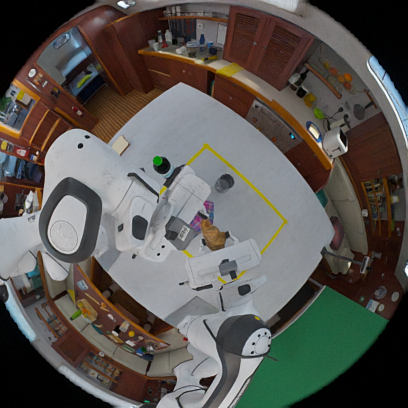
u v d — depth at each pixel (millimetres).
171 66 918
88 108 1607
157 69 1068
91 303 697
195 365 190
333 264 1009
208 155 594
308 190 589
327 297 530
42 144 714
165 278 554
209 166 590
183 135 600
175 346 923
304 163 852
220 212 577
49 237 62
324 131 641
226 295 219
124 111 1581
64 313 541
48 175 69
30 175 882
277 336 596
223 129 604
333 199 992
